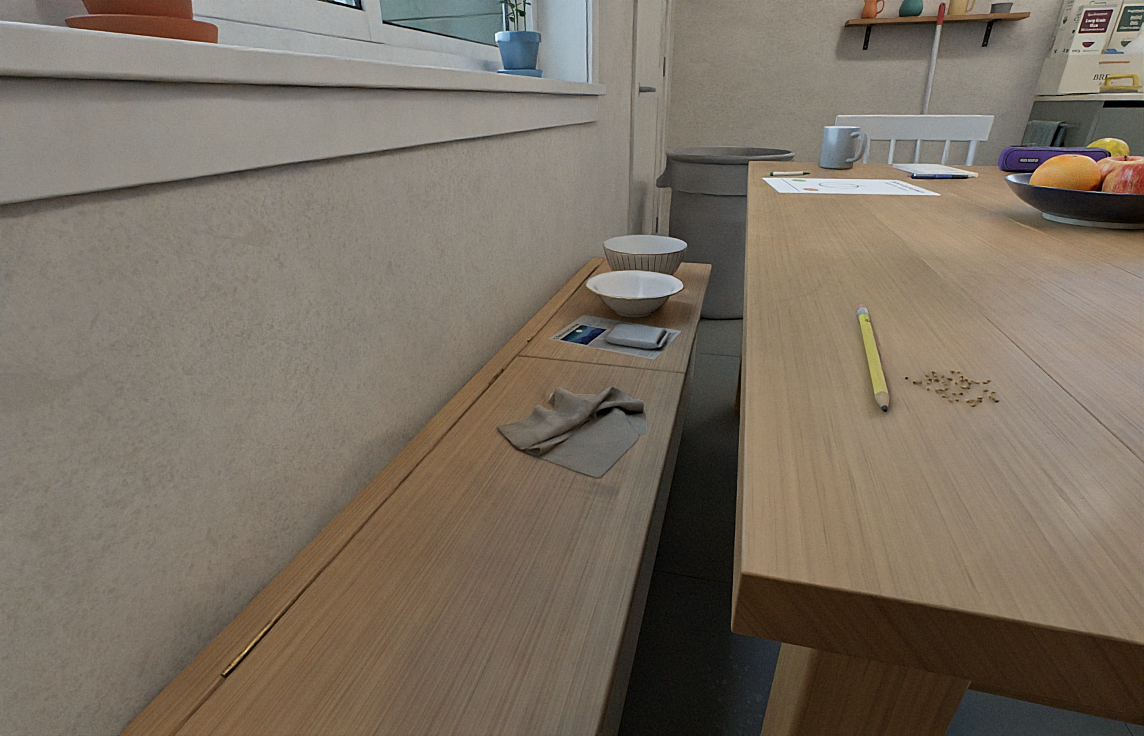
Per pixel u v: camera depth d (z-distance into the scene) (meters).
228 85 0.488
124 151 0.411
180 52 0.422
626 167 2.284
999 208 0.867
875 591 0.192
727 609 1.111
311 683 0.488
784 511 0.230
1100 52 2.556
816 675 0.268
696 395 1.921
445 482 0.749
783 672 0.330
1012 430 0.284
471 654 0.514
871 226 0.747
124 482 0.453
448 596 0.575
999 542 0.212
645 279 1.393
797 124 3.202
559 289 1.570
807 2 2.945
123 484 0.452
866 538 0.215
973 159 1.599
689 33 3.148
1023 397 0.315
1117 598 0.187
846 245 0.649
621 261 1.469
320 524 0.695
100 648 0.448
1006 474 0.250
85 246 0.406
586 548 0.636
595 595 0.575
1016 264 0.570
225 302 0.527
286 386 0.615
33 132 0.357
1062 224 0.752
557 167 1.435
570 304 1.397
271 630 0.538
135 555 0.468
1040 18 2.729
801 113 3.173
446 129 0.856
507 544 0.643
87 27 0.448
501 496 0.722
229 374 0.541
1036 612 0.183
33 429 0.387
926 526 0.221
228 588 0.567
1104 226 0.729
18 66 0.329
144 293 0.452
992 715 0.909
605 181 1.958
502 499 0.716
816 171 1.334
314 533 0.686
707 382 2.008
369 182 0.714
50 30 0.343
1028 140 2.741
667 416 0.899
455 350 1.001
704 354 2.229
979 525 0.221
